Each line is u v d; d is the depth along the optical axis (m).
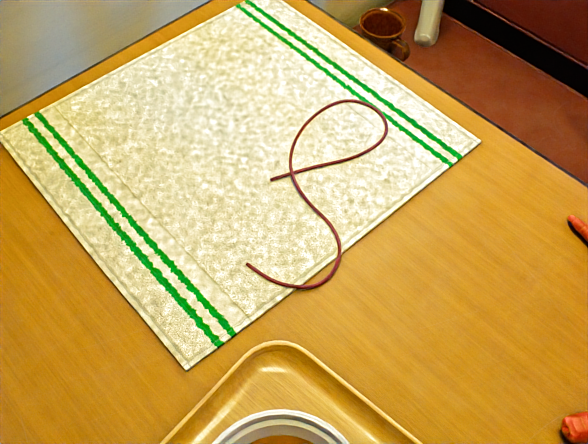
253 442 0.556
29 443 0.602
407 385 0.633
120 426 0.611
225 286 0.693
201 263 0.710
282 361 0.642
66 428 0.610
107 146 0.808
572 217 0.732
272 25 0.943
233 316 0.672
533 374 0.639
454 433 0.606
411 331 0.666
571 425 0.586
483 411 0.618
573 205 0.758
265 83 0.873
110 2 0.928
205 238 0.728
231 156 0.798
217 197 0.762
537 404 0.622
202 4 0.979
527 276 0.703
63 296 0.691
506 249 0.724
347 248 0.722
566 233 0.736
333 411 0.614
